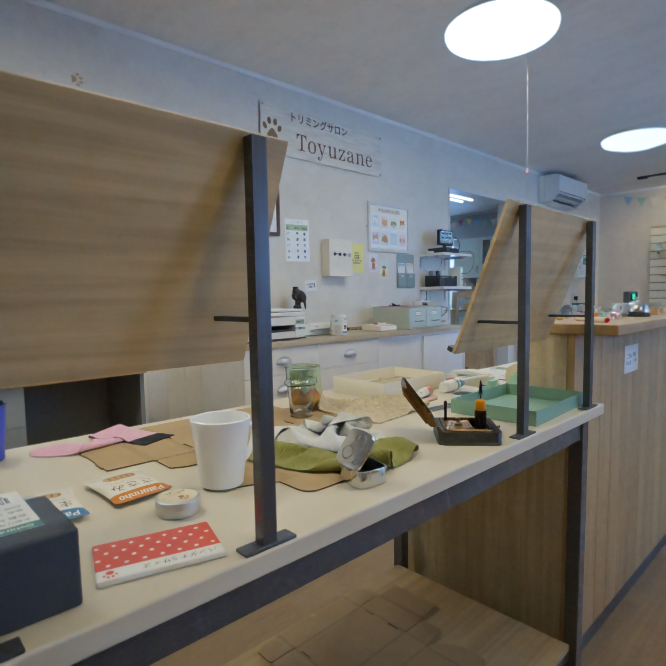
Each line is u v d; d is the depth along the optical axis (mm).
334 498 702
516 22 2291
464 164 4565
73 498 684
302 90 3235
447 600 1517
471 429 944
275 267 3169
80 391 2381
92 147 447
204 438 714
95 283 500
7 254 439
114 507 682
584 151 4758
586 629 1509
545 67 2972
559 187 5427
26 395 2226
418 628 1377
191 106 2731
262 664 1262
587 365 1214
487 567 1578
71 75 2315
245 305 634
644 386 1793
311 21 2439
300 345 2735
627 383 1659
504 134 4223
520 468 1041
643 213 6507
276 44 2656
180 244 542
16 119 402
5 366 477
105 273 502
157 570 513
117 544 563
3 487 760
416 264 4148
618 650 1508
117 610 454
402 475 788
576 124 3990
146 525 626
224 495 719
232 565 530
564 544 1395
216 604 554
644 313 1620
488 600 1582
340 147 3484
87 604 463
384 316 3584
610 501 1599
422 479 769
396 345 3350
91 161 451
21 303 463
